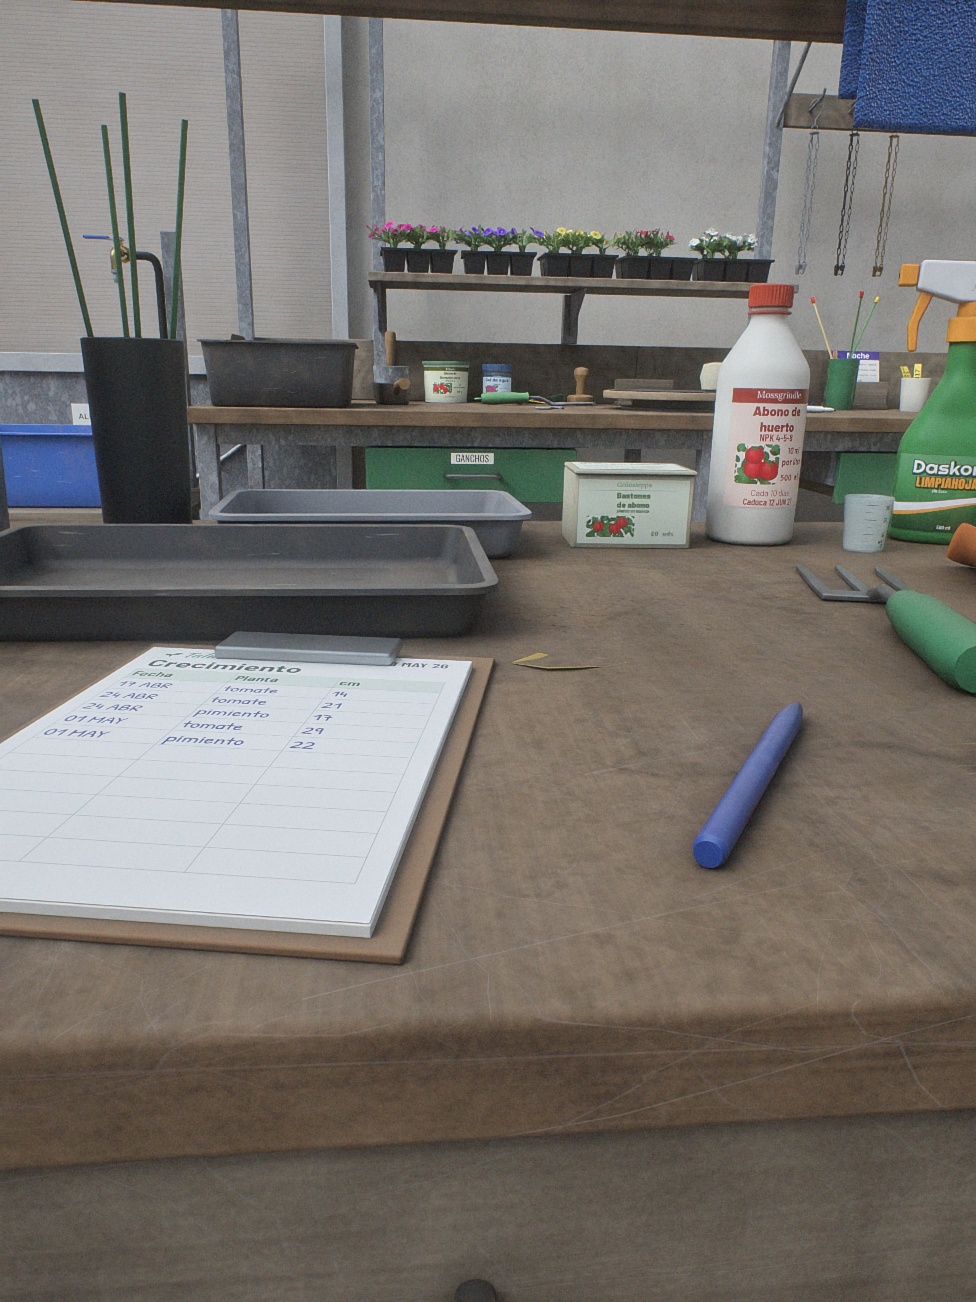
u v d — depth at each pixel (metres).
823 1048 0.206
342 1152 0.216
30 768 0.295
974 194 2.744
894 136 2.449
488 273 2.400
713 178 2.661
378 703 0.360
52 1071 0.188
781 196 2.693
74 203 2.484
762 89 2.607
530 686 0.404
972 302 0.739
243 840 0.253
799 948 0.221
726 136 2.632
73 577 0.585
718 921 0.231
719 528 0.766
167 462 0.693
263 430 1.920
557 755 0.331
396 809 0.272
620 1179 0.226
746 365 0.723
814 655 0.458
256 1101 0.195
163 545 0.621
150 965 0.210
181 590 0.441
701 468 2.028
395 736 0.327
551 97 2.561
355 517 0.647
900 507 0.788
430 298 2.679
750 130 2.634
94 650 0.444
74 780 0.287
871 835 0.277
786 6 0.747
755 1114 0.209
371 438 1.946
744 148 2.646
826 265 2.760
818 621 0.523
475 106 2.549
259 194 2.521
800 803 0.297
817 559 0.707
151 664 0.402
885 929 0.229
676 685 0.409
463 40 2.500
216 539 0.624
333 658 0.406
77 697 0.360
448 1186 0.222
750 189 2.679
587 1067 0.201
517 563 0.670
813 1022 0.203
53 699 0.377
